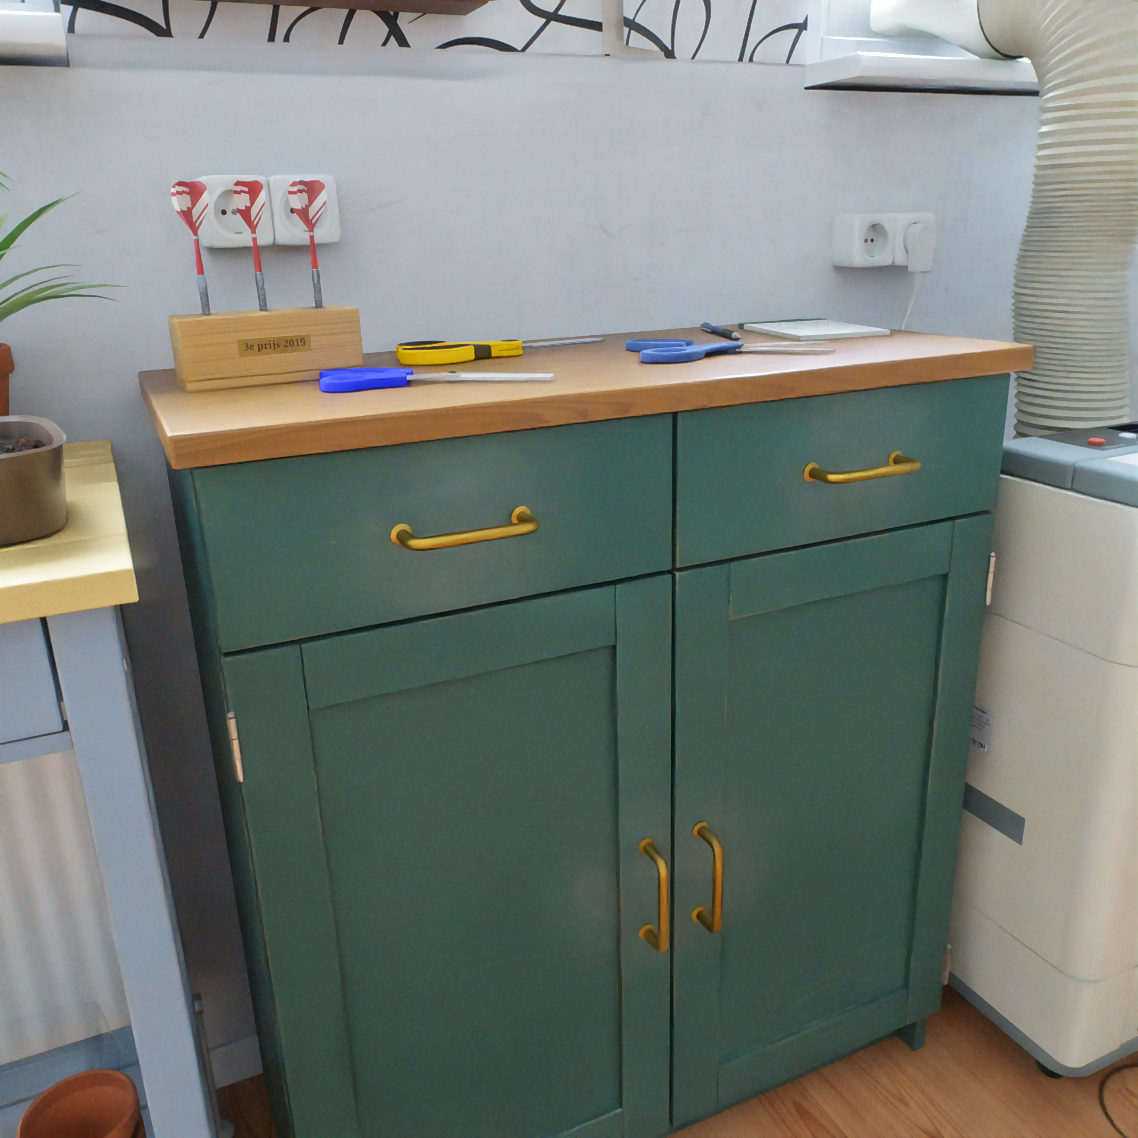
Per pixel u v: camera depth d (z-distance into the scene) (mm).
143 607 1032
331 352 865
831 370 861
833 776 1031
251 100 945
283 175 936
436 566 770
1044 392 1188
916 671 1039
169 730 1080
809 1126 1148
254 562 710
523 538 794
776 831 1018
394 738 805
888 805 1079
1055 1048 1133
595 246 1130
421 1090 917
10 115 870
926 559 989
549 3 1054
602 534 824
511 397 752
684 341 995
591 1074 1004
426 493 750
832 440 898
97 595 582
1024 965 1156
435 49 1021
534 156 1073
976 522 1004
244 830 786
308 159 980
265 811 767
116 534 652
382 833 825
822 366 859
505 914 902
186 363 813
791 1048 1113
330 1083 863
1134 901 1075
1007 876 1158
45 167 891
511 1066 956
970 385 949
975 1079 1204
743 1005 1071
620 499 822
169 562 1031
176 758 1091
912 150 1274
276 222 944
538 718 858
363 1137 904
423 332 1075
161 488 1007
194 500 700
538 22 1055
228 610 711
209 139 939
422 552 761
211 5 927
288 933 805
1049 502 1023
